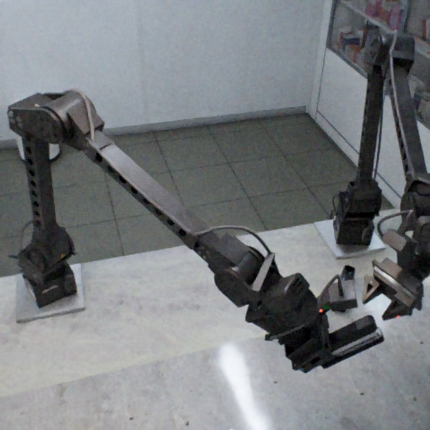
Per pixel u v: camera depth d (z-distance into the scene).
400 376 1.131
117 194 3.113
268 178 3.328
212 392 1.078
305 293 0.815
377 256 1.439
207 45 3.488
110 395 1.061
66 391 1.063
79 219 2.910
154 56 3.413
